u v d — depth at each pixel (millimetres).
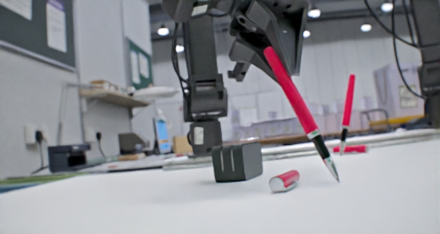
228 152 456
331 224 203
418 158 450
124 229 247
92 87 2013
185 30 754
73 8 2450
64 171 1655
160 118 3742
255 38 436
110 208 342
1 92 1625
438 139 715
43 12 2040
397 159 474
